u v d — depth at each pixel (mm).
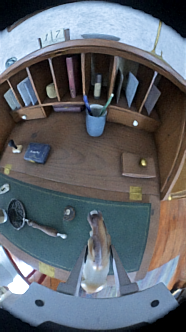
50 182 258
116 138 309
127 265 173
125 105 267
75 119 339
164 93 192
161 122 252
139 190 251
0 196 233
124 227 217
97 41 64
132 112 263
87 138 307
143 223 217
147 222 217
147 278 532
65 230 215
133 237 205
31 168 272
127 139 310
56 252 191
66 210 227
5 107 245
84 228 219
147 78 154
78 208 236
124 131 322
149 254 178
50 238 205
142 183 258
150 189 251
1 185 247
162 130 252
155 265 610
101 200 243
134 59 88
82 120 337
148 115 258
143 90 196
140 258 177
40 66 167
